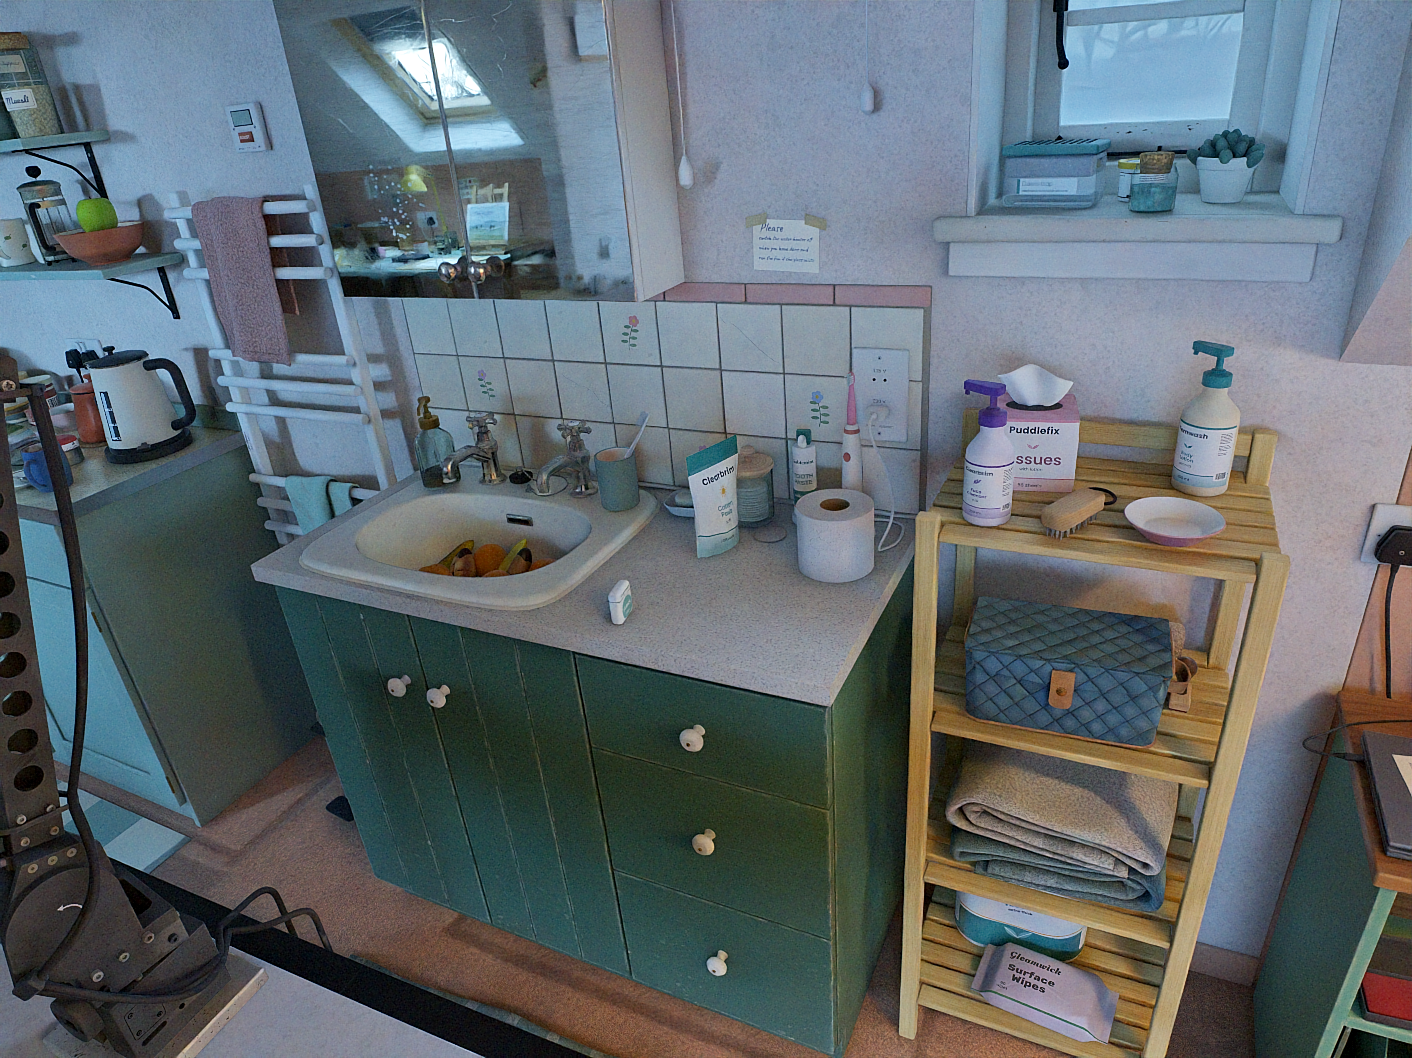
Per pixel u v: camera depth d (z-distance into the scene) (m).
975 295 1.309
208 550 2.151
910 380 1.404
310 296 1.897
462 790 1.607
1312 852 1.355
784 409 1.519
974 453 1.108
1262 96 1.275
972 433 1.353
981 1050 1.561
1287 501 1.245
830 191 1.334
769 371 1.498
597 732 1.373
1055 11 1.347
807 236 1.377
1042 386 1.217
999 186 1.422
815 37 1.248
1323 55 1.016
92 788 2.393
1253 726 1.410
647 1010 1.687
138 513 1.982
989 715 1.249
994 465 1.099
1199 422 1.127
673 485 1.693
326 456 2.102
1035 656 1.171
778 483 1.586
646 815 1.410
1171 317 1.209
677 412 1.613
